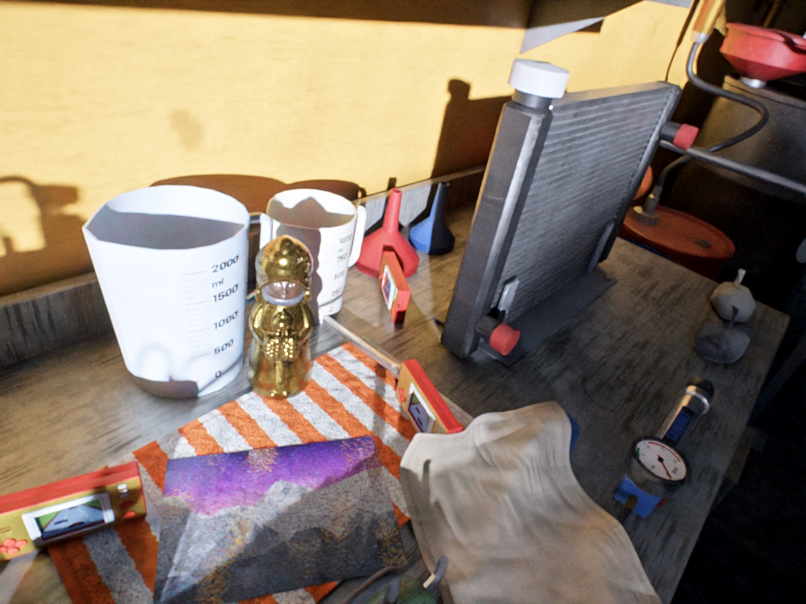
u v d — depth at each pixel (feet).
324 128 2.567
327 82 2.440
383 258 2.660
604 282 3.166
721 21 6.692
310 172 2.642
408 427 1.950
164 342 1.731
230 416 1.850
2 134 1.603
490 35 3.198
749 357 2.791
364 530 1.581
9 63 1.531
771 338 2.999
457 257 3.144
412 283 2.814
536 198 2.088
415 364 1.961
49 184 1.770
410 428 1.948
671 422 2.094
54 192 1.794
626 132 2.544
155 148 1.983
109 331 2.114
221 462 1.689
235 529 1.515
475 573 1.518
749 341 2.928
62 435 1.687
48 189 1.776
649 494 1.740
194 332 1.737
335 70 2.441
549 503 1.789
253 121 2.246
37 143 1.685
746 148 5.789
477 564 1.541
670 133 2.813
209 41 1.936
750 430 4.850
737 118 5.845
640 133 2.722
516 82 1.677
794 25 10.666
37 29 1.541
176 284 1.604
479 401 2.153
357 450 1.822
